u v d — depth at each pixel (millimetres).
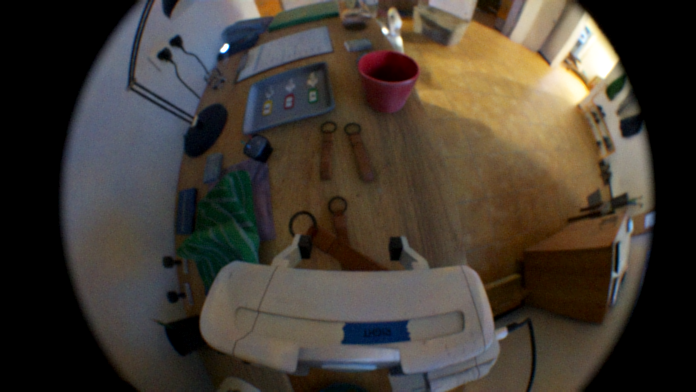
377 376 230
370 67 291
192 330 206
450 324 86
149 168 251
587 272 311
